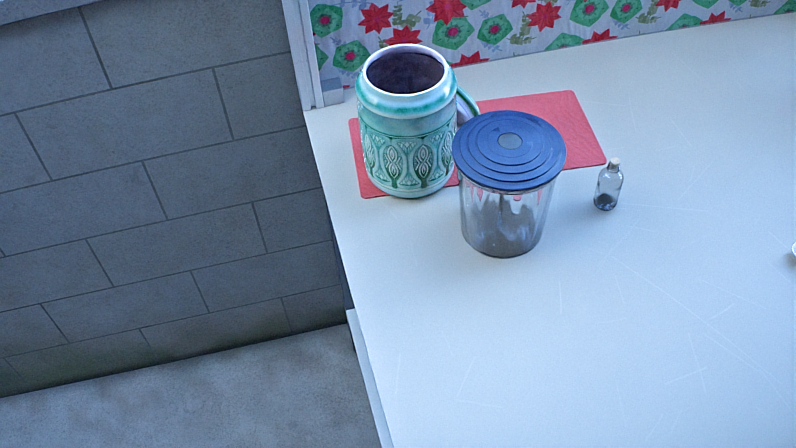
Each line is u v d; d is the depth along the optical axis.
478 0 1.325
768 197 1.197
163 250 1.727
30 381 2.006
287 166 1.619
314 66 1.301
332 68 1.363
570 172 1.250
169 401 2.012
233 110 1.463
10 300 1.726
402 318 1.082
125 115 1.404
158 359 2.070
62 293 1.754
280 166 1.614
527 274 1.121
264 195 1.671
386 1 1.279
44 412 1.999
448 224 1.189
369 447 1.908
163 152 1.500
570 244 1.153
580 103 1.359
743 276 1.099
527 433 0.960
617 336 1.045
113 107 1.382
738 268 1.109
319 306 2.057
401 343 1.056
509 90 1.389
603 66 1.426
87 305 1.813
